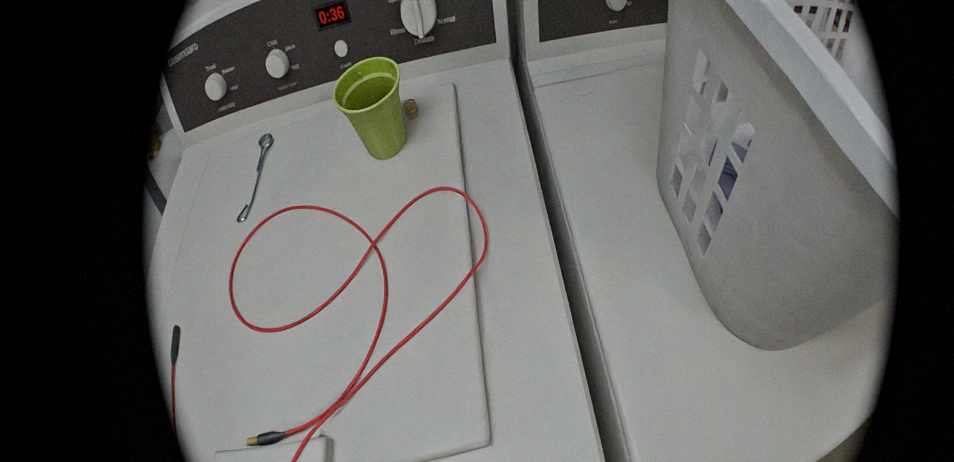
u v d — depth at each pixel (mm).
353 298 387
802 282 237
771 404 328
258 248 425
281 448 298
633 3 580
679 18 308
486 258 428
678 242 424
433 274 398
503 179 483
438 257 408
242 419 324
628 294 395
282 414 328
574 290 479
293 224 441
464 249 412
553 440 328
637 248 422
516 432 333
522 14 576
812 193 195
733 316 343
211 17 464
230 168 500
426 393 336
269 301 389
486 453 325
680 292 393
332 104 586
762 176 241
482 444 316
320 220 442
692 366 353
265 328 369
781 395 331
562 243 516
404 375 345
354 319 375
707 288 372
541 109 549
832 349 348
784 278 251
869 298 206
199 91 516
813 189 194
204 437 313
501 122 537
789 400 328
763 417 323
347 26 530
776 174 224
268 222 445
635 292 396
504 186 477
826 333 357
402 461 309
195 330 372
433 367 348
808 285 234
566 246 490
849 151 144
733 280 316
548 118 537
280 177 483
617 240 429
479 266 424
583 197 462
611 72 587
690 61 307
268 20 494
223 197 472
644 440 323
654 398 341
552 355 366
